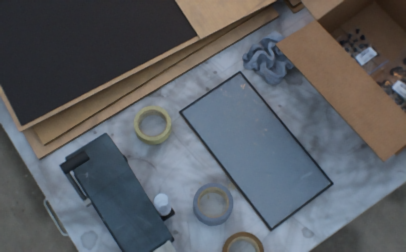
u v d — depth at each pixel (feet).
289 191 5.349
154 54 5.584
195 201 5.178
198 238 5.233
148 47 5.608
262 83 5.748
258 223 5.286
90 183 4.713
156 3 5.770
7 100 5.418
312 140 5.558
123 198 4.794
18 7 5.732
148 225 4.886
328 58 5.078
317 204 5.353
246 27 5.910
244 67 5.797
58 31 5.650
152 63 5.566
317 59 5.053
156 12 5.736
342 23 5.920
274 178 5.388
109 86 5.491
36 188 8.316
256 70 5.780
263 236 5.248
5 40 5.609
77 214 5.288
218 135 5.519
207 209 5.322
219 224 5.265
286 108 5.663
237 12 5.728
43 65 5.528
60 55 5.565
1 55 5.556
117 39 5.631
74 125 5.477
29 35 5.631
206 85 5.731
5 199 8.256
